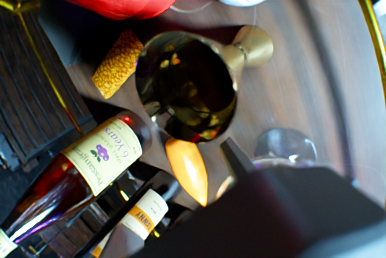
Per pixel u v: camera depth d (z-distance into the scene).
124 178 2.371
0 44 1.006
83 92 0.348
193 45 0.099
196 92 0.115
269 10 0.139
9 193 2.400
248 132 0.214
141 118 0.295
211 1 0.159
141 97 0.095
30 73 1.194
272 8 0.137
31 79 1.197
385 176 0.146
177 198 0.365
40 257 2.478
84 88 0.339
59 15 0.230
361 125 0.143
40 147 1.194
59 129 1.324
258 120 0.200
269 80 0.173
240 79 0.083
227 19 0.161
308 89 0.157
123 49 0.222
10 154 1.076
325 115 0.159
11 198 2.406
